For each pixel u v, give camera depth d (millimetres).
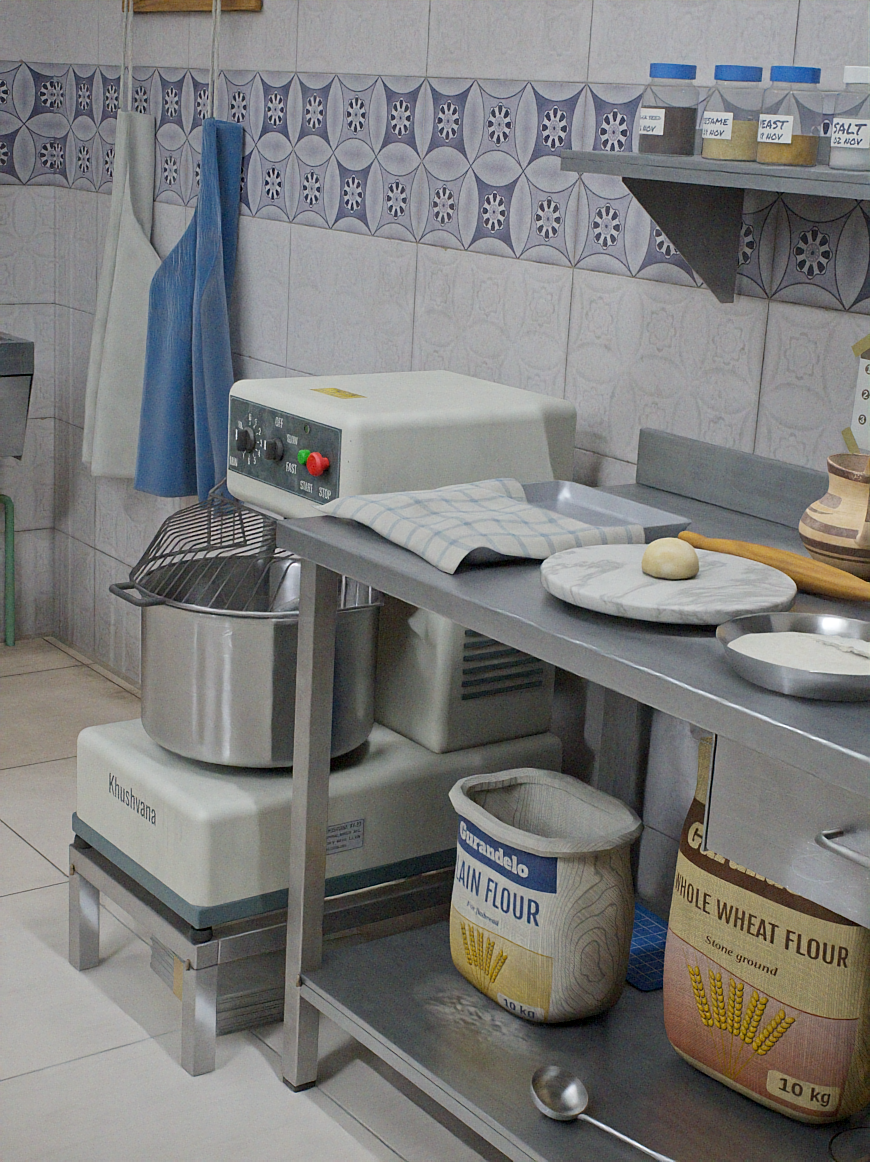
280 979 2927
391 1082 2771
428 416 2763
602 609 2080
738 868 2315
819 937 2237
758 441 2737
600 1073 2441
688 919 2397
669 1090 2408
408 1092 2745
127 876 2921
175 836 2721
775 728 1792
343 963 2711
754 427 2741
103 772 2904
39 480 4792
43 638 4888
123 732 2963
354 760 2895
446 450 2790
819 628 2045
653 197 2579
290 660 2722
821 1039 2268
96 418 4212
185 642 2733
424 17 3291
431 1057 2457
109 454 4227
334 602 2546
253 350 3907
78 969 3061
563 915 2471
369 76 3449
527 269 3133
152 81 4140
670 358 2871
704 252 2664
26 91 4518
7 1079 2719
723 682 1905
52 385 4749
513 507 2489
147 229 4186
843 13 2519
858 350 2562
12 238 4588
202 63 3949
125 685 4542
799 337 2649
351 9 3473
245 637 2701
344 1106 2697
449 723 2935
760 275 2697
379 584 2333
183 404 4008
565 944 2481
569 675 3161
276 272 3797
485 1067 2440
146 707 2842
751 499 2713
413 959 2736
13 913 3263
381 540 2439
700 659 1982
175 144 4085
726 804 1908
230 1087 2732
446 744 2943
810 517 2352
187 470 4070
